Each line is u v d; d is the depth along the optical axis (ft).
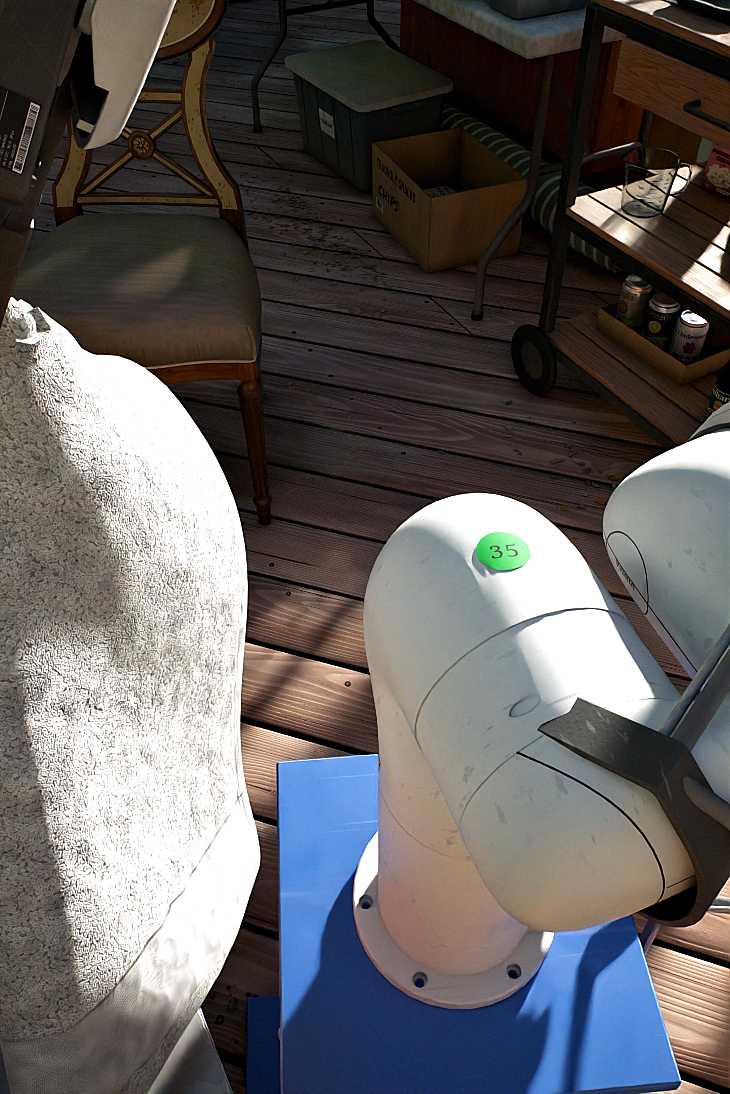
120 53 0.533
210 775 1.353
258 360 5.326
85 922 1.033
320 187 9.849
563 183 6.093
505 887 0.973
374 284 8.408
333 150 9.896
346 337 7.796
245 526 6.165
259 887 4.409
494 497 1.234
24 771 0.938
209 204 5.854
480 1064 1.659
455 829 1.347
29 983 1.007
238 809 1.447
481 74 10.519
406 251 8.854
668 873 0.965
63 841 0.990
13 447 0.843
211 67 12.418
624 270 8.451
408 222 8.613
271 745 4.962
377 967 1.763
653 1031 1.698
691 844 0.895
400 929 1.704
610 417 7.010
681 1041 3.944
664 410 6.203
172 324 5.031
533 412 7.055
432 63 11.293
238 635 1.334
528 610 1.062
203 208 9.492
